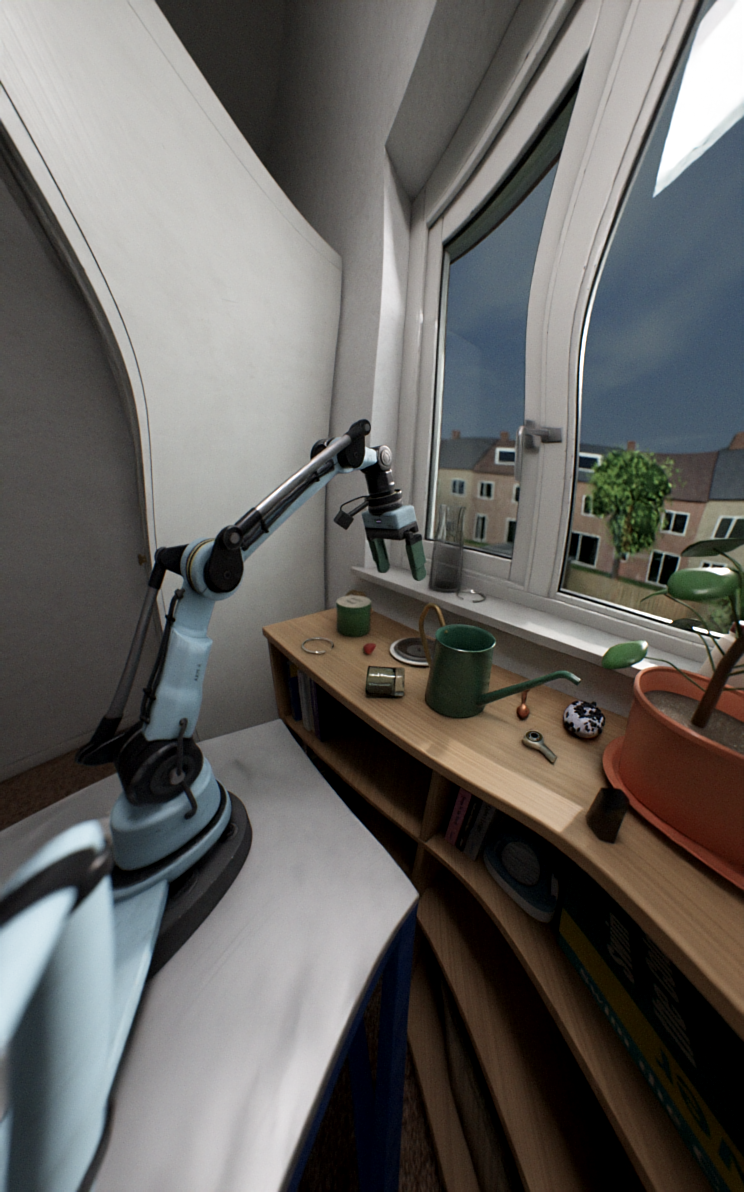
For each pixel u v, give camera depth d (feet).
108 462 3.833
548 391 1.966
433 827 1.720
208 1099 0.904
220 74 2.991
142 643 1.065
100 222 1.728
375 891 1.174
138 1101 0.920
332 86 2.458
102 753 0.987
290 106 2.852
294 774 1.809
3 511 3.425
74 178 1.691
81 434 3.619
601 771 1.243
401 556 3.278
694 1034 1.245
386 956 1.089
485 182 2.030
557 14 1.752
